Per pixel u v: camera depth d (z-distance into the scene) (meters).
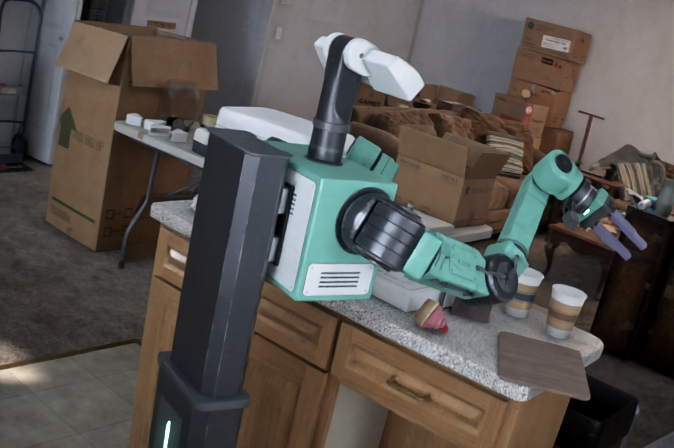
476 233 3.627
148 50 4.285
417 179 3.677
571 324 1.998
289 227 1.418
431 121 6.537
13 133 5.971
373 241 1.327
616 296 4.642
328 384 2.051
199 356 1.436
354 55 1.408
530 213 1.624
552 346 1.922
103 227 4.491
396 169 1.979
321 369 2.052
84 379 3.150
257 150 1.333
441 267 1.391
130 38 4.206
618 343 4.642
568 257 6.768
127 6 6.475
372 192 1.413
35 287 3.868
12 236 4.440
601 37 8.151
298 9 7.926
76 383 3.104
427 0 9.382
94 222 4.486
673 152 7.789
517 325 2.036
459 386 1.800
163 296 2.375
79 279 4.095
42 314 3.605
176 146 3.942
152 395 2.456
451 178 3.566
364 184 1.398
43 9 5.806
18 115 5.950
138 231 4.445
